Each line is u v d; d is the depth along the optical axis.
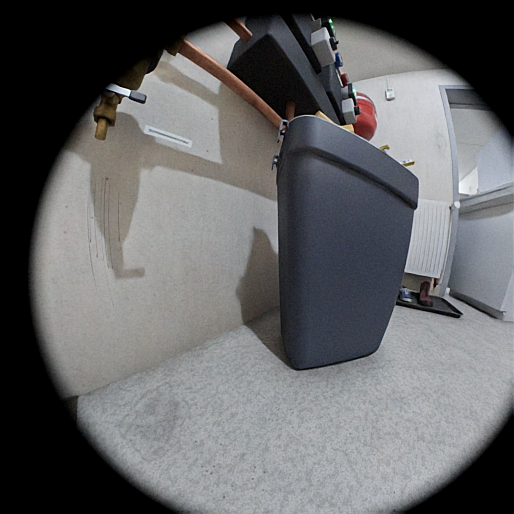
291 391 0.259
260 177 0.449
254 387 0.261
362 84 0.828
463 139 0.984
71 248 0.110
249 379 0.280
